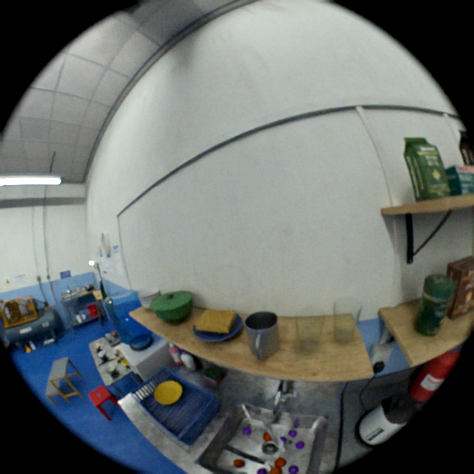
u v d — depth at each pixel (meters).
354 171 0.269
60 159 1.254
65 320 1.529
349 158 0.269
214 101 0.430
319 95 0.260
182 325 0.425
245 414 0.360
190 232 0.541
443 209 0.055
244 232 0.437
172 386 0.449
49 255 1.538
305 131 0.311
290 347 0.260
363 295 0.283
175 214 0.574
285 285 0.393
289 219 0.371
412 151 0.107
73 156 1.445
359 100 0.192
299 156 0.333
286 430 0.239
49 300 1.304
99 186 1.343
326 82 0.232
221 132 0.433
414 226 0.192
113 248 1.072
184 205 0.543
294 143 0.333
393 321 0.179
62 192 1.875
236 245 0.454
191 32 0.427
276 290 0.407
